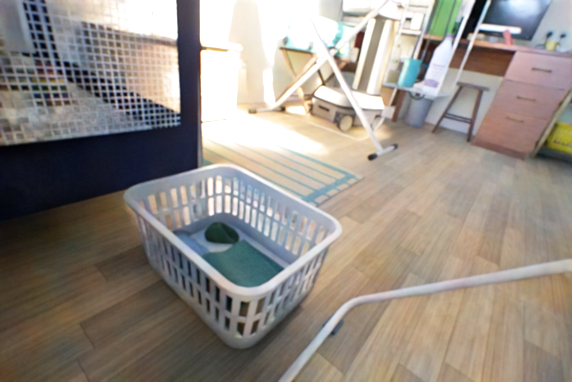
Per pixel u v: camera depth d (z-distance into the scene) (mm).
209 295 481
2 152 469
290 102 2752
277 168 1267
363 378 507
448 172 1632
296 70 2751
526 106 2061
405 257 846
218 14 1896
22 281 567
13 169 489
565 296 807
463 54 2631
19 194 510
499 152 2284
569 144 2166
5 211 505
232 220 831
